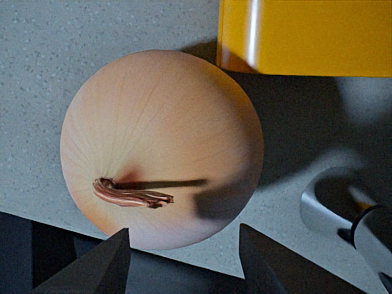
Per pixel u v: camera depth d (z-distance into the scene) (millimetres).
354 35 192
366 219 228
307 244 276
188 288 1349
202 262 258
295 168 259
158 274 1306
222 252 260
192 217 163
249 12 189
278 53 192
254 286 122
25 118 209
